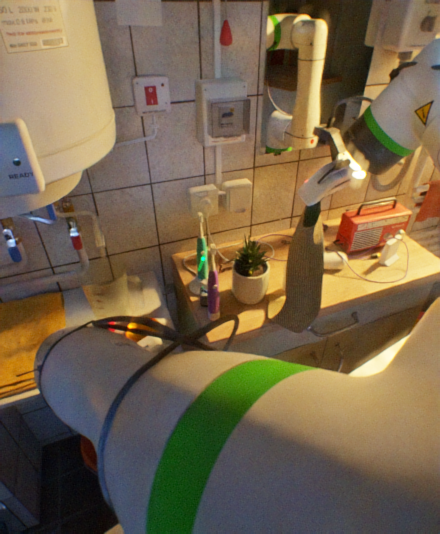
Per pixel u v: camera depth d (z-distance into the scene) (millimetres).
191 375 184
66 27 441
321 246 766
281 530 98
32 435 1368
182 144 948
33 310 968
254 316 926
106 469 197
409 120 503
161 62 818
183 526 125
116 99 827
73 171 513
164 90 826
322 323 1054
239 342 903
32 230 929
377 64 1028
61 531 1229
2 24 380
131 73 808
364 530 86
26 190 457
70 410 308
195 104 900
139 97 815
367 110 555
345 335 1147
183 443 146
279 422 126
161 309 1006
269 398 141
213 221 1129
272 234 1229
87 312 994
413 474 90
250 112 968
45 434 1416
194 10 784
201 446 138
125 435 183
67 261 1017
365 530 86
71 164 504
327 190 593
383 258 1091
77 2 455
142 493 151
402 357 148
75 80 472
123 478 169
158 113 850
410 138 523
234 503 113
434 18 889
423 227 1571
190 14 785
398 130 519
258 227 1214
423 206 1317
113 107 835
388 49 973
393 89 511
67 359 344
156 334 425
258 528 103
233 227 1173
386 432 104
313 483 101
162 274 1175
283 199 1184
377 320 1170
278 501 104
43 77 431
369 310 1113
